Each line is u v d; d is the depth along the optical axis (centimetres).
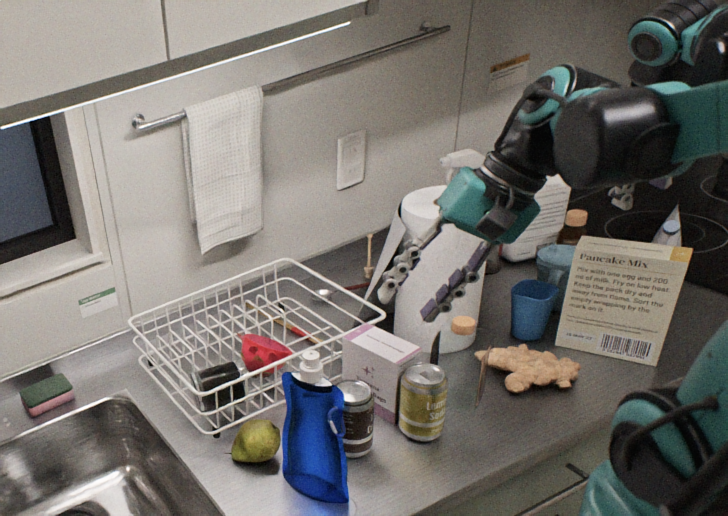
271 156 141.9
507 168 72.2
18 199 137.3
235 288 151.7
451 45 148.6
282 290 156.5
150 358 139.3
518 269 147.3
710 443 50.8
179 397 130.1
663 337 113.3
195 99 129.1
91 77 83.3
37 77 80.7
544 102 68.4
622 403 59.3
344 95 142.8
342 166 149.9
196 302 149.2
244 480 109.7
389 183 158.7
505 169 72.3
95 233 132.5
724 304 126.8
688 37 80.0
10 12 76.5
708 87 53.7
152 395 132.1
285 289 156.6
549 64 162.8
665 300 110.5
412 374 106.9
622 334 116.9
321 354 133.9
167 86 125.7
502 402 115.0
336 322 142.2
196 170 128.9
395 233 121.5
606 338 118.8
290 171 145.6
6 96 80.1
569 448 112.9
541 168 71.1
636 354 117.1
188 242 142.6
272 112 137.4
